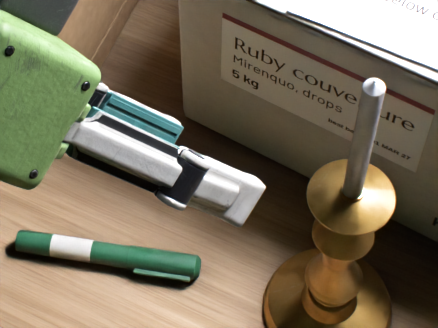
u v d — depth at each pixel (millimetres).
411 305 776
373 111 565
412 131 713
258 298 787
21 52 427
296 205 826
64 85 446
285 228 816
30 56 430
